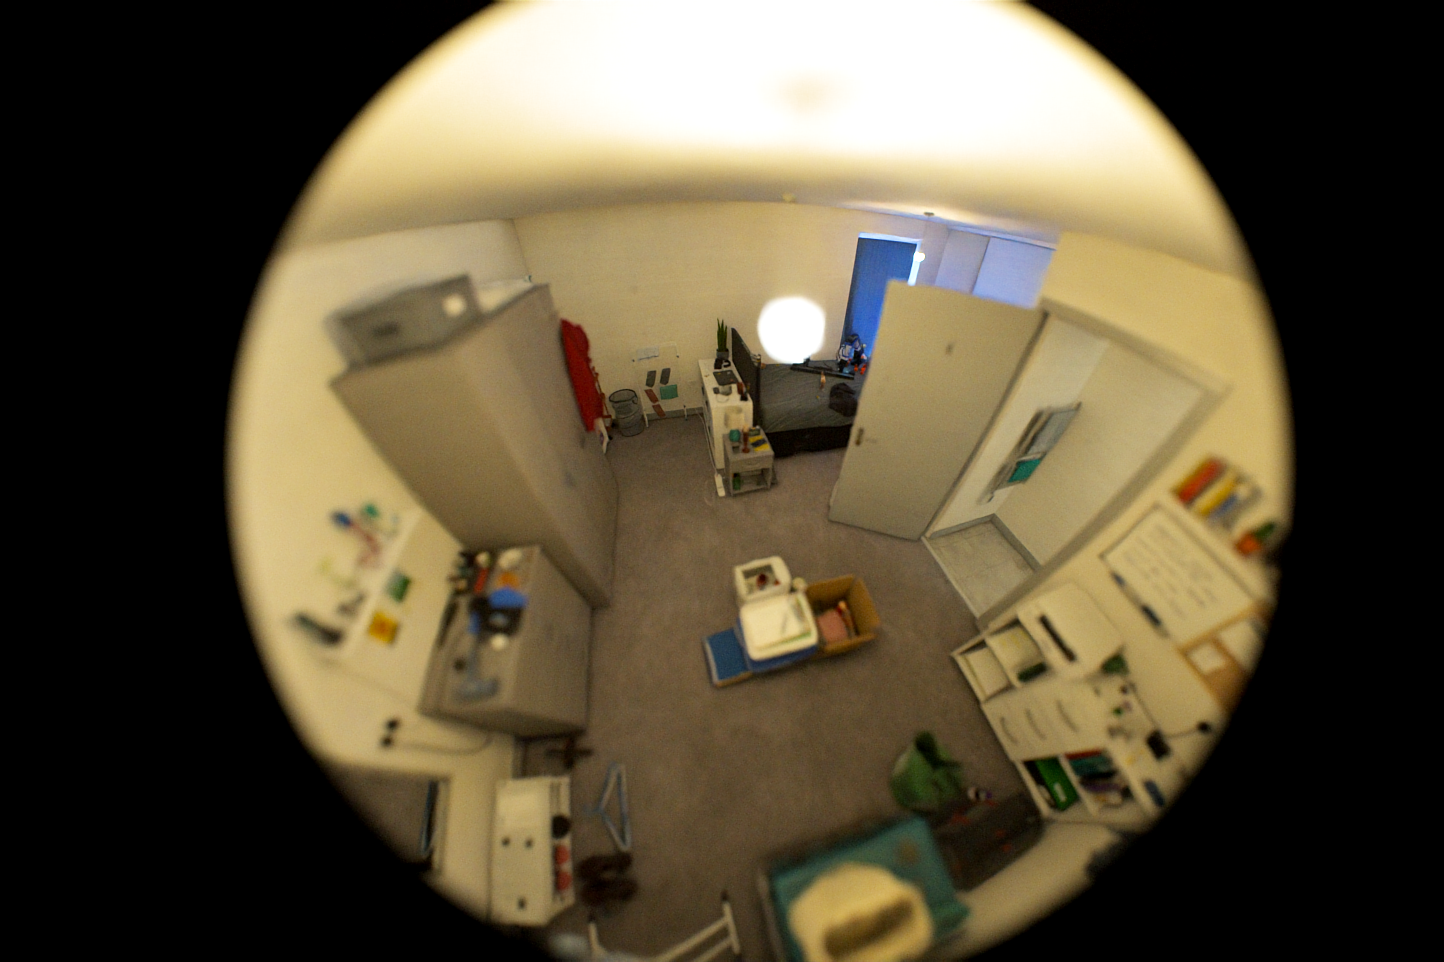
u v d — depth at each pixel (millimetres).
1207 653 722
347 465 812
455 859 698
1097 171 320
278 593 496
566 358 1884
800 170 881
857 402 3158
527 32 134
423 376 856
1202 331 704
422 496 1141
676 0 130
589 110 319
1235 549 616
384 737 673
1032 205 769
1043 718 1187
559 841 1087
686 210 2565
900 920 597
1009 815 1035
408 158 305
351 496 816
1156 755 765
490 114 259
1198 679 736
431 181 472
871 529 2701
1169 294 780
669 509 2844
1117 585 1088
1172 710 819
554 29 139
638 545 2536
